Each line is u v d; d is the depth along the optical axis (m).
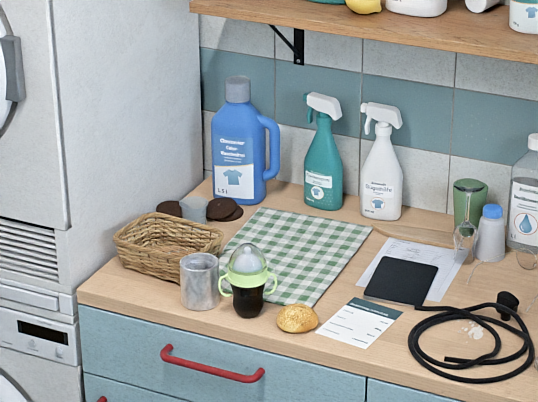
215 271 2.477
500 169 2.746
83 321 2.601
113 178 2.657
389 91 2.782
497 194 2.774
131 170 2.718
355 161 2.890
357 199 2.906
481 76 2.677
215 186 2.888
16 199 2.552
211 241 2.651
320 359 2.385
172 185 2.897
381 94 2.793
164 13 2.716
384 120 2.723
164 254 2.552
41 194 2.519
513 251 2.630
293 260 2.656
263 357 2.440
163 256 2.549
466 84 2.699
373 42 2.750
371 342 2.397
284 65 2.866
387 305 2.511
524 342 2.379
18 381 2.767
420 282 2.573
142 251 2.574
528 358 2.331
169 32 2.751
